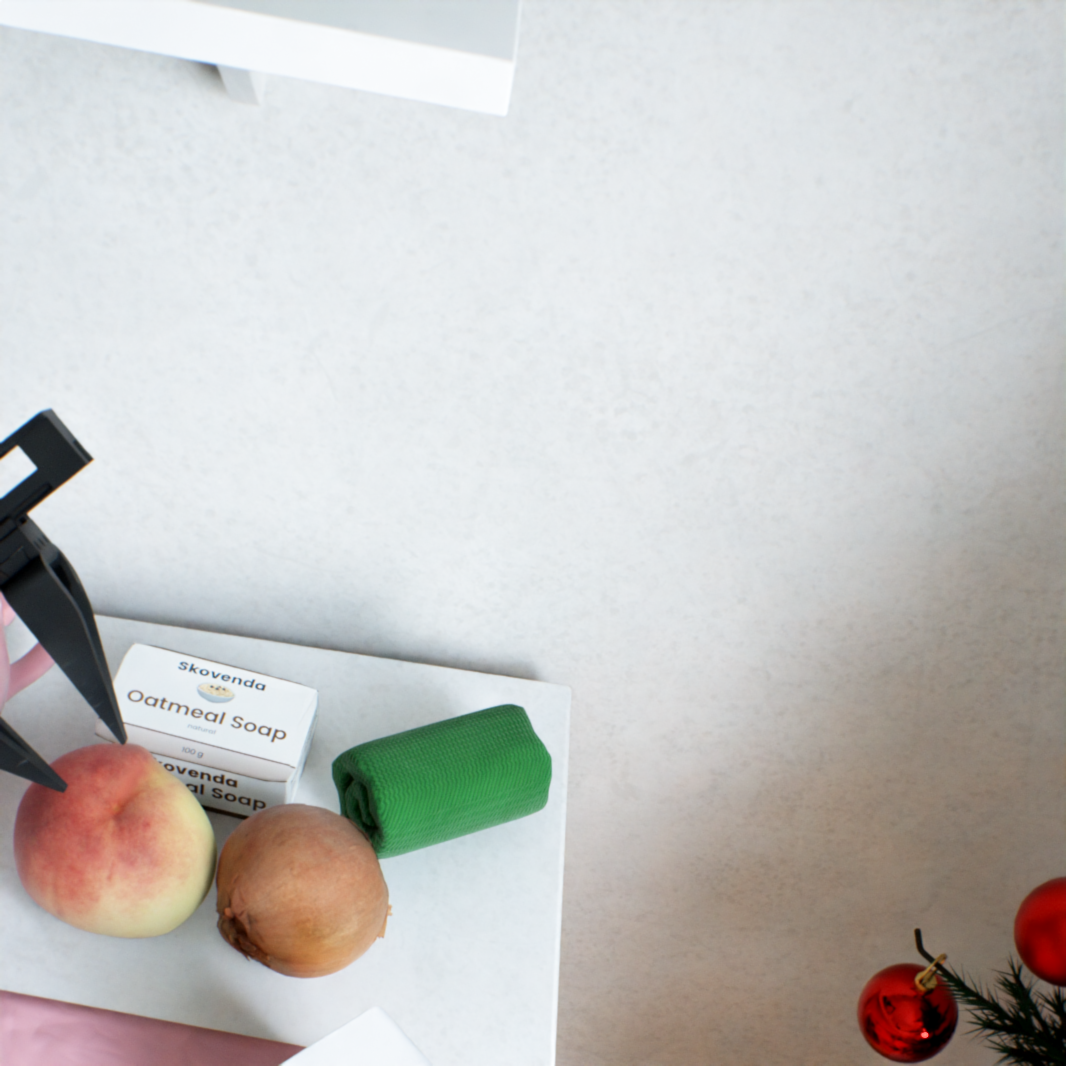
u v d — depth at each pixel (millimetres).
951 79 781
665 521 963
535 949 922
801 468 935
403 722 989
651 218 834
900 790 1110
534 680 1052
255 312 877
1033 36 766
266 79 791
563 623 1019
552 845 959
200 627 1030
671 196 825
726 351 885
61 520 976
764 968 1246
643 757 1097
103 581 1007
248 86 743
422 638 1031
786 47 773
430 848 945
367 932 856
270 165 821
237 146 815
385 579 999
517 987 907
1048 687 1043
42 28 581
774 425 916
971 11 759
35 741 942
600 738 1086
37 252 857
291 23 577
